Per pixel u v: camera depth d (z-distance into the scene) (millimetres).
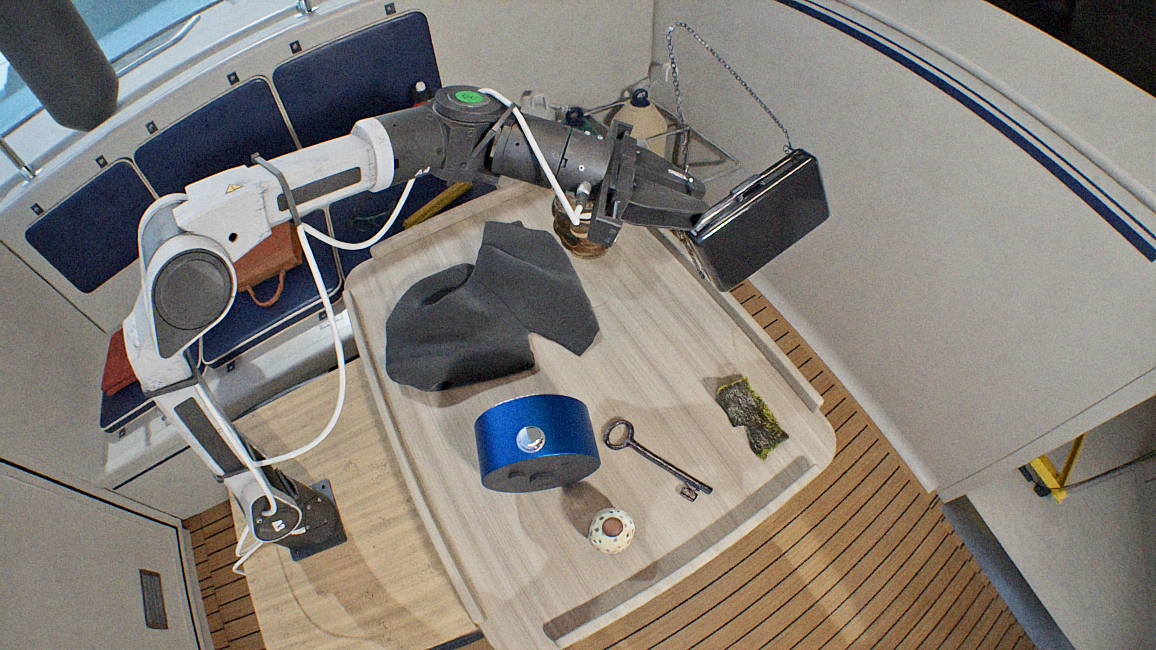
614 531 367
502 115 344
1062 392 571
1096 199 415
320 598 424
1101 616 639
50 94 458
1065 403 567
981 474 822
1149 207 333
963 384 832
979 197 642
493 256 565
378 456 537
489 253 566
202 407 265
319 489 504
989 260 671
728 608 908
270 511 314
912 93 680
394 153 302
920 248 837
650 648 868
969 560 858
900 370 1028
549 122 363
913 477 1038
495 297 577
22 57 385
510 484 410
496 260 563
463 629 414
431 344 551
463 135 342
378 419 567
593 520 388
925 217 791
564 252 610
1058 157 454
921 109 679
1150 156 306
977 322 748
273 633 390
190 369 248
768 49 964
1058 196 480
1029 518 879
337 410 307
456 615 423
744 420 481
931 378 929
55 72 443
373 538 474
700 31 1133
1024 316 626
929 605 811
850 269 1077
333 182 281
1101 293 452
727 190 1413
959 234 722
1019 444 699
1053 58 379
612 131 409
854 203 971
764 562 966
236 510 482
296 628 398
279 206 255
